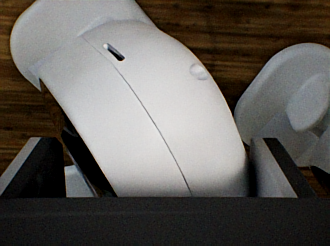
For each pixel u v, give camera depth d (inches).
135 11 8.22
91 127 4.66
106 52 5.12
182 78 4.84
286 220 3.15
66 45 5.73
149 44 5.05
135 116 4.64
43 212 3.21
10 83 9.09
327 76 9.19
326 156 6.71
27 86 9.15
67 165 10.30
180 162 4.76
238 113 9.59
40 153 5.32
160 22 8.59
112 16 8.22
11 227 3.08
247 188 5.47
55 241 2.95
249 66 9.22
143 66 4.83
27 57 8.56
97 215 3.18
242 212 3.22
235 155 5.22
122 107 4.66
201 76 5.11
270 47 9.02
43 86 5.58
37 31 8.29
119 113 4.65
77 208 3.25
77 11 8.14
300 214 3.22
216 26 8.71
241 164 5.33
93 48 5.32
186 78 4.86
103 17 8.16
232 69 9.23
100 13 8.18
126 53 4.98
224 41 8.89
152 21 8.57
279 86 9.25
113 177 4.64
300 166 10.48
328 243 2.96
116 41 5.25
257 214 3.21
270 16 8.67
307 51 8.89
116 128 4.62
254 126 9.76
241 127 9.75
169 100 4.72
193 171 4.86
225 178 5.13
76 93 4.85
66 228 3.06
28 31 8.29
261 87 9.24
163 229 3.06
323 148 6.85
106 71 4.87
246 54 9.07
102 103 4.70
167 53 4.98
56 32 8.33
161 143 4.67
